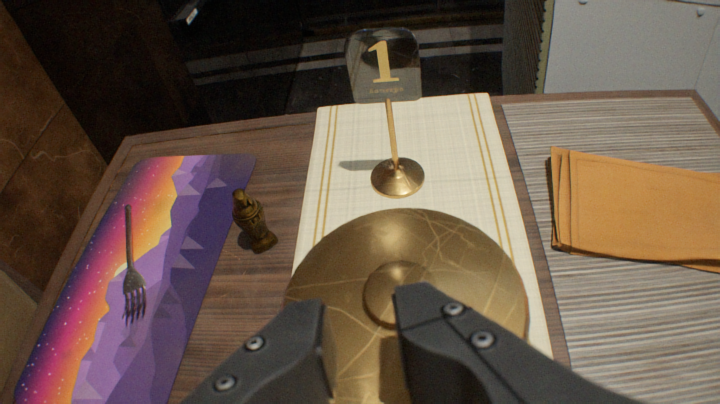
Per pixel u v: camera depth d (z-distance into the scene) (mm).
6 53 907
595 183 435
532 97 574
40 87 1030
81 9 910
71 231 1138
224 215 516
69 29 950
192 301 442
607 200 423
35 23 931
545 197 457
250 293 440
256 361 88
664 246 378
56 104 1093
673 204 404
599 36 681
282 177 546
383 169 512
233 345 403
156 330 424
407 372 100
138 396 378
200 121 1169
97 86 1083
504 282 139
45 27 941
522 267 407
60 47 988
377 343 131
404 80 407
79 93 1101
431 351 82
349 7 2198
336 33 2368
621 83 736
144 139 659
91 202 580
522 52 995
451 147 532
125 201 565
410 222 161
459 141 536
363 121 590
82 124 1186
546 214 442
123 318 421
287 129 610
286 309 107
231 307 432
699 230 378
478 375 72
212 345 406
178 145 631
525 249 419
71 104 1130
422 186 497
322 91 1997
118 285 471
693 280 359
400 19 2234
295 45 2100
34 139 1012
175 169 591
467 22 2241
